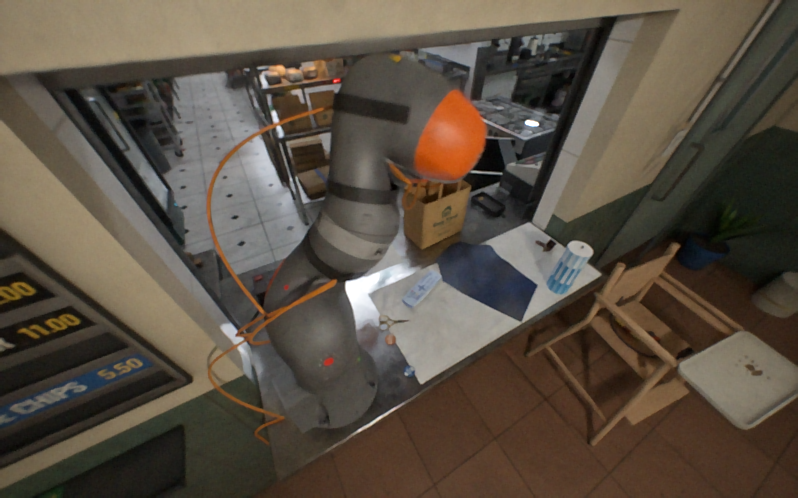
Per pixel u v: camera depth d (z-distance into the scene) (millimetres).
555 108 4654
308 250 477
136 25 303
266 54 512
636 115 949
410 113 361
